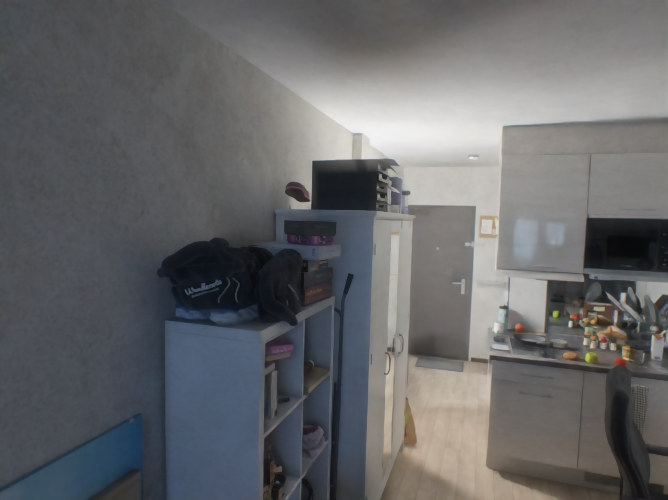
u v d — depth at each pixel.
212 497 1.560
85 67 1.240
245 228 2.119
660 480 2.881
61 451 1.225
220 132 1.883
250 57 2.020
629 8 1.466
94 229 1.296
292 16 1.598
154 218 1.531
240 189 2.059
